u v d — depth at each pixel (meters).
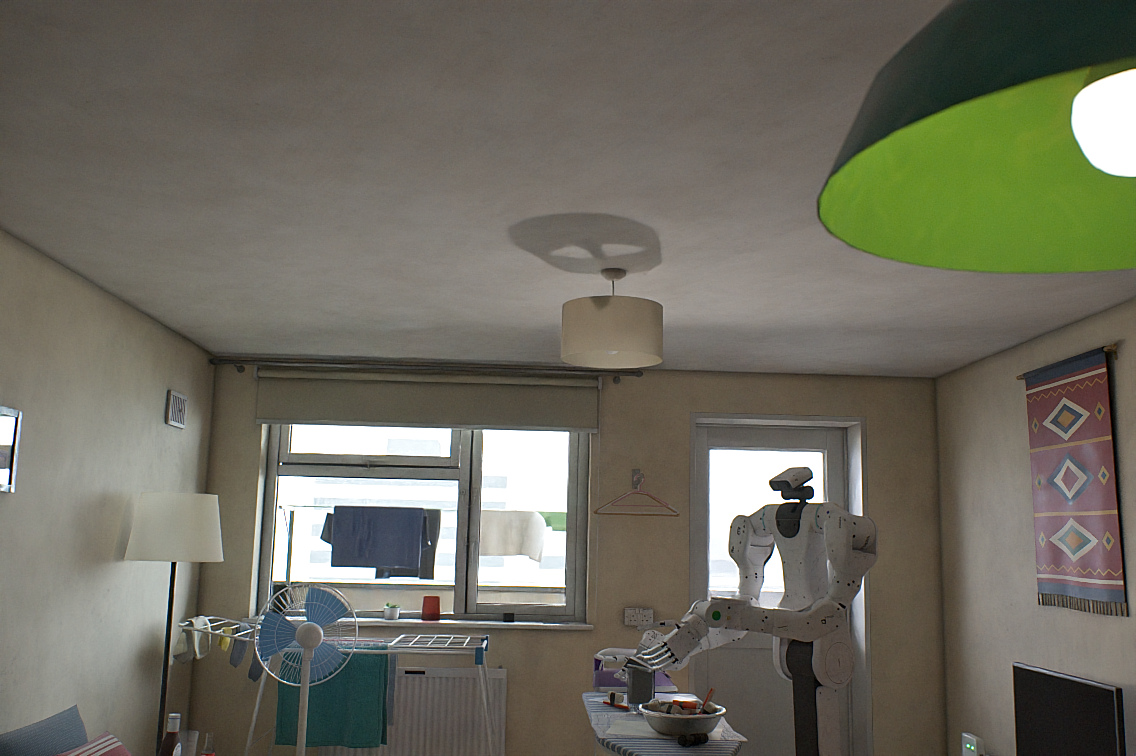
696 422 5.582
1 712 3.229
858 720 5.303
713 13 1.768
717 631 3.398
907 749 5.165
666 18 1.789
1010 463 4.582
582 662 5.161
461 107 2.177
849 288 3.622
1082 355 3.936
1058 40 0.384
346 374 5.275
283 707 4.417
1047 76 0.379
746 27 1.813
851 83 2.023
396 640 4.660
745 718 5.417
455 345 4.860
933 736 5.180
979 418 4.913
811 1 1.722
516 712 5.110
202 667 5.078
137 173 2.624
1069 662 4.037
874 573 5.293
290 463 5.460
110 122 2.300
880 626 5.253
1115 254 0.629
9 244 3.194
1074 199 0.628
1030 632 4.356
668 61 1.948
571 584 5.365
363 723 4.402
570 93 2.097
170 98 2.166
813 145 2.339
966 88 0.403
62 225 3.088
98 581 3.931
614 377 5.388
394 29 1.849
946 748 5.174
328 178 2.629
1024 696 3.958
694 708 2.664
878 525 5.332
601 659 3.228
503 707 5.023
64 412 3.603
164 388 4.576
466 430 5.455
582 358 3.561
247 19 1.826
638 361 3.558
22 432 3.310
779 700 5.439
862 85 2.030
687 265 3.371
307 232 3.101
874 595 5.276
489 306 4.031
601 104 2.146
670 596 5.230
